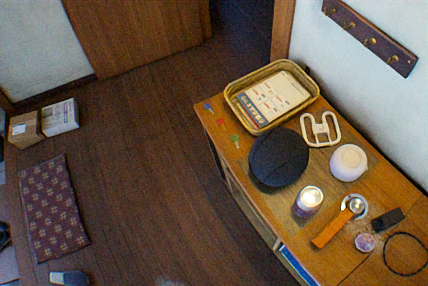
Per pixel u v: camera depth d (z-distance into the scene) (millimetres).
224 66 2191
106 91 1722
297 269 947
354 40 815
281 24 1102
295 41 1087
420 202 697
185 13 2054
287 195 688
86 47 1560
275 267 1050
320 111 959
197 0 2127
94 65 1669
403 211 672
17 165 993
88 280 678
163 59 2117
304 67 1094
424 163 717
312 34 979
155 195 1238
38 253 648
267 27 2693
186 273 921
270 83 1007
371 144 897
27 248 635
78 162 1222
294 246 565
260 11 2889
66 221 891
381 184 747
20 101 1312
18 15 1132
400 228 626
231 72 2152
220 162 1204
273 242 1127
